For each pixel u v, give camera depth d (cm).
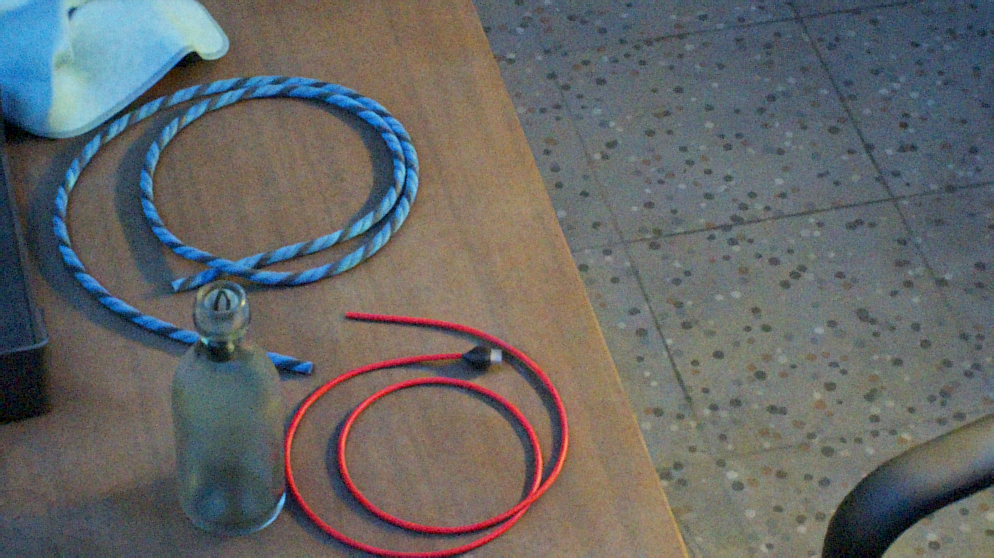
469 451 152.5
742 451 250.9
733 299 264.8
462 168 168.8
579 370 157.2
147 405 153.9
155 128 170.3
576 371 157.1
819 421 253.9
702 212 273.2
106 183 166.6
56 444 151.5
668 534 148.8
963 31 295.2
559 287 161.8
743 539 243.5
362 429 153.3
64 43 166.3
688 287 265.7
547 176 276.0
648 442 251.3
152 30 170.5
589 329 159.5
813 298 265.3
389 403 154.8
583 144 279.6
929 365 259.6
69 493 149.1
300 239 163.8
